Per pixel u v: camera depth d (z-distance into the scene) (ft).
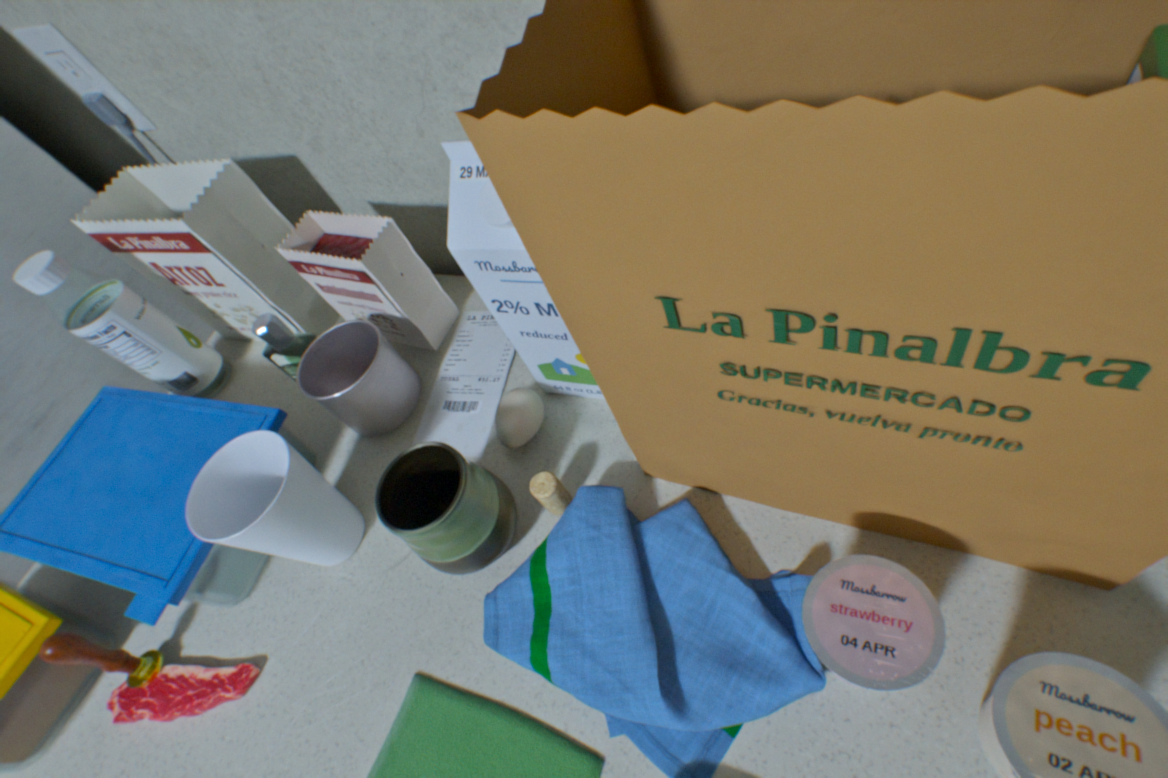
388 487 1.438
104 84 2.099
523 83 0.826
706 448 1.306
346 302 2.013
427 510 1.612
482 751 1.339
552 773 1.275
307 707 1.524
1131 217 0.537
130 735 1.632
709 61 1.126
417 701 1.442
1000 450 0.909
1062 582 1.199
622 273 0.883
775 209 0.674
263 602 1.734
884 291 0.718
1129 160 0.497
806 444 1.120
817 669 1.181
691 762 1.215
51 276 1.819
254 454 1.600
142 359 2.063
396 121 1.790
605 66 1.018
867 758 1.140
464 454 1.803
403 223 2.239
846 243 0.675
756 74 1.114
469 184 1.300
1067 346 0.684
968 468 0.981
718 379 1.035
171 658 1.725
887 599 1.057
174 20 1.745
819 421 1.029
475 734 1.363
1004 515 1.069
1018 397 0.791
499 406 1.703
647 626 1.295
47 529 1.784
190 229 1.783
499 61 1.489
